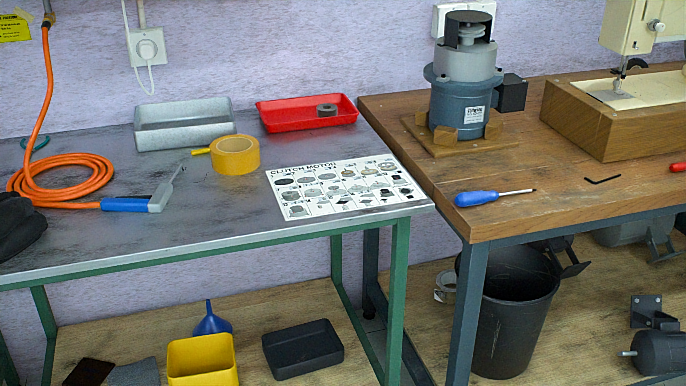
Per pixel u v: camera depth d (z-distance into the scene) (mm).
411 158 1413
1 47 1410
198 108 1592
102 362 1660
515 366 1628
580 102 1430
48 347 1738
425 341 1784
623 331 1813
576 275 2041
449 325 1841
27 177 1291
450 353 1413
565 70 1907
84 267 1081
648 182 1314
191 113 1595
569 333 1808
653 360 1594
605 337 1792
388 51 1701
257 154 1360
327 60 1662
